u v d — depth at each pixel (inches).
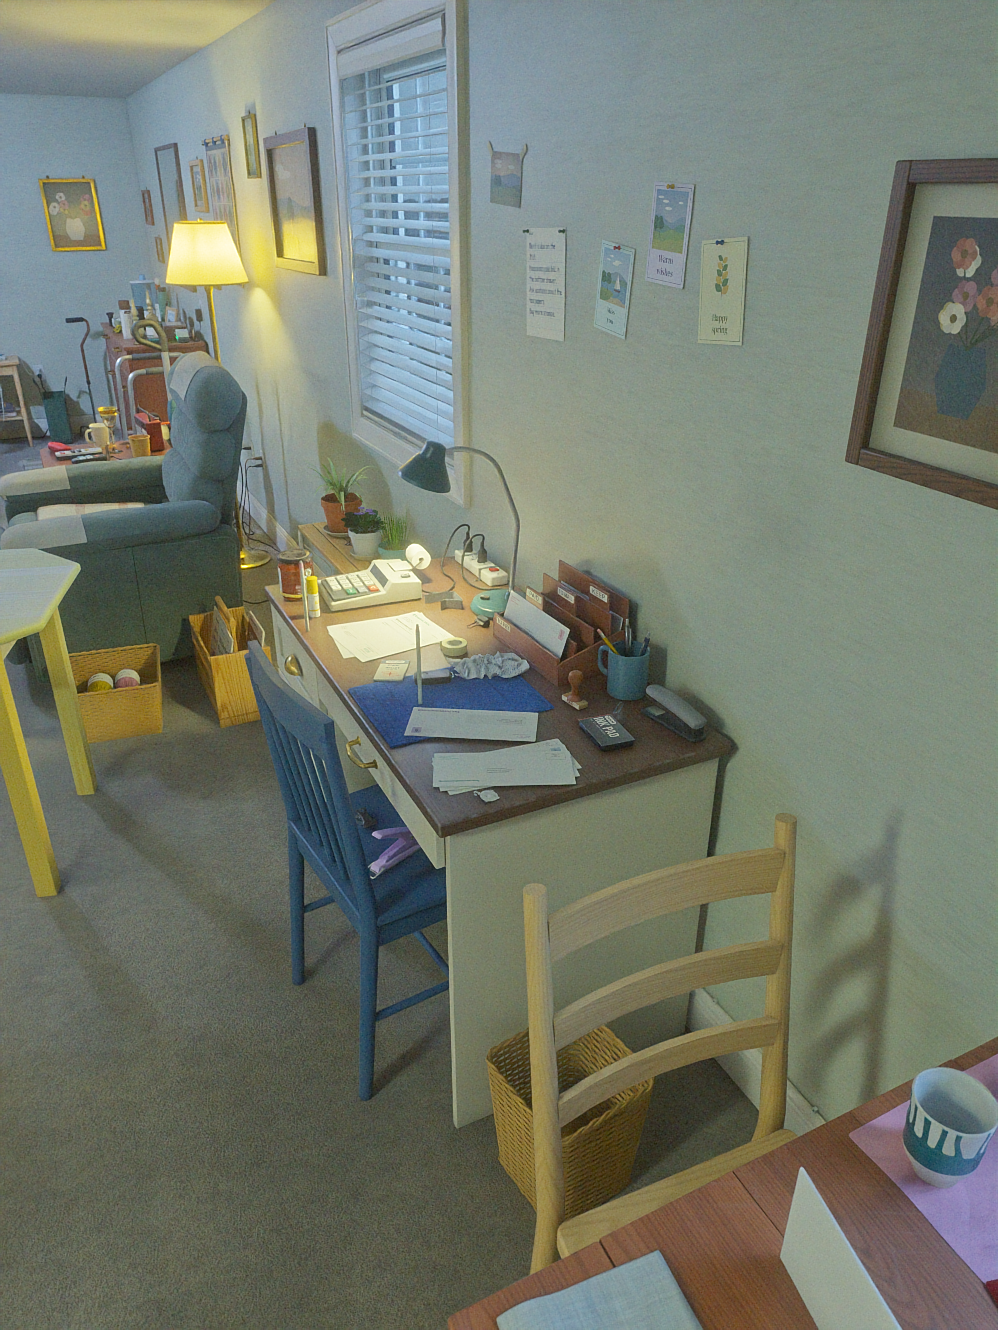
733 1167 51.21
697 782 69.13
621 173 67.56
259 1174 69.69
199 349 220.52
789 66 52.14
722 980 49.96
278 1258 64.18
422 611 89.01
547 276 79.25
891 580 52.89
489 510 99.09
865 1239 35.71
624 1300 33.54
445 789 62.10
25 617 87.35
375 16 98.94
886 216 48.46
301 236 138.25
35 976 87.28
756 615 63.89
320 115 121.56
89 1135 72.54
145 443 163.71
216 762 120.26
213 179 180.96
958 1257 35.11
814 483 56.69
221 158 171.89
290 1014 83.32
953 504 48.29
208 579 137.64
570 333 77.94
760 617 63.56
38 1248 64.74
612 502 77.30
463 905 63.62
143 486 155.70
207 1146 71.73
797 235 54.04
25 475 148.39
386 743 67.59
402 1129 73.08
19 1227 66.05
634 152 65.77
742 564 64.15
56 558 101.52
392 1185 68.94
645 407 70.58
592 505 80.22
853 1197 37.21
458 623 86.54
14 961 88.98
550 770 64.03
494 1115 68.29
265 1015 83.21
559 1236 47.86
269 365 172.26
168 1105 74.95
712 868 47.44
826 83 50.16
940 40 43.93
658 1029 79.72
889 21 46.10
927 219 46.08
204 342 219.97
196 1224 66.29
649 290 67.34
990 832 50.25
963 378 46.04
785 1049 52.24
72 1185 68.87
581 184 72.29
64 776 117.29
